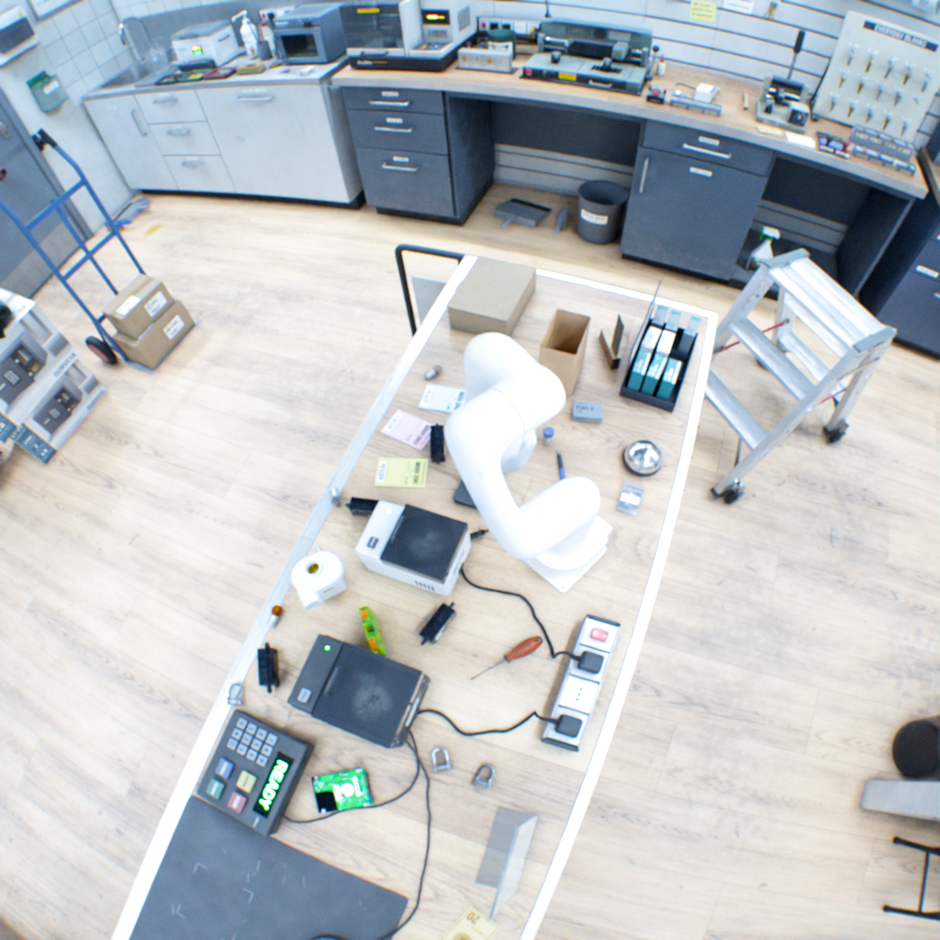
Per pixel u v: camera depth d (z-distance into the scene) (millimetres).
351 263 2707
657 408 1235
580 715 896
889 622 1741
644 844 1469
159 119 2543
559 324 1236
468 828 850
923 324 2133
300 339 2469
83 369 2214
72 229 1878
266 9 2254
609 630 965
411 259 2696
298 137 2477
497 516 769
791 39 1721
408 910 781
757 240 2575
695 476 2059
